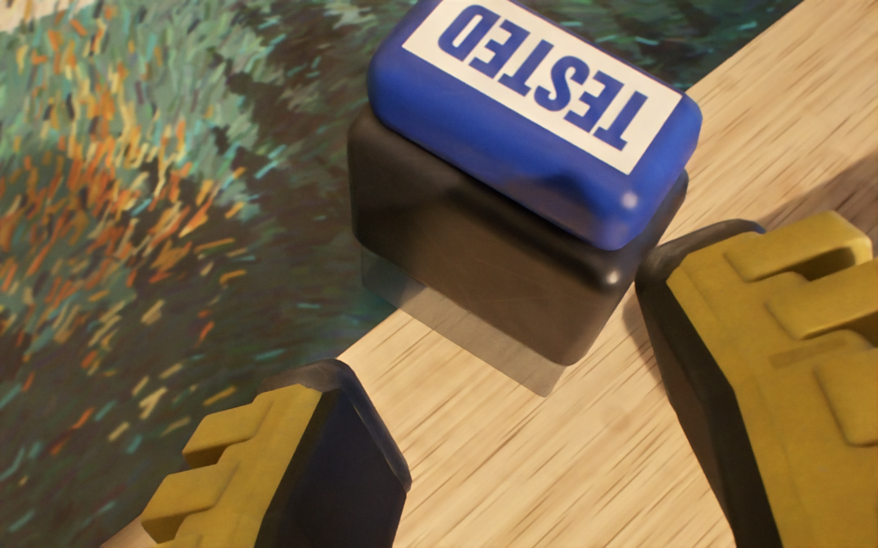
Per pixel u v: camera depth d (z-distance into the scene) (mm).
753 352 60
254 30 212
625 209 110
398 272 186
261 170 195
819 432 50
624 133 111
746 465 53
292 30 213
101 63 205
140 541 160
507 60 114
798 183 203
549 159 111
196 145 197
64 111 199
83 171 192
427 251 145
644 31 219
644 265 78
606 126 111
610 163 109
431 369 178
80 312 178
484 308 151
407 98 116
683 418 79
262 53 209
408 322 182
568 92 113
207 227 188
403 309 183
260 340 178
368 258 187
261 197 192
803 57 220
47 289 180
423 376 177
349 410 88
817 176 204
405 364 178
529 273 131
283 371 93
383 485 92
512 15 117
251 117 201
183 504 77
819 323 58
